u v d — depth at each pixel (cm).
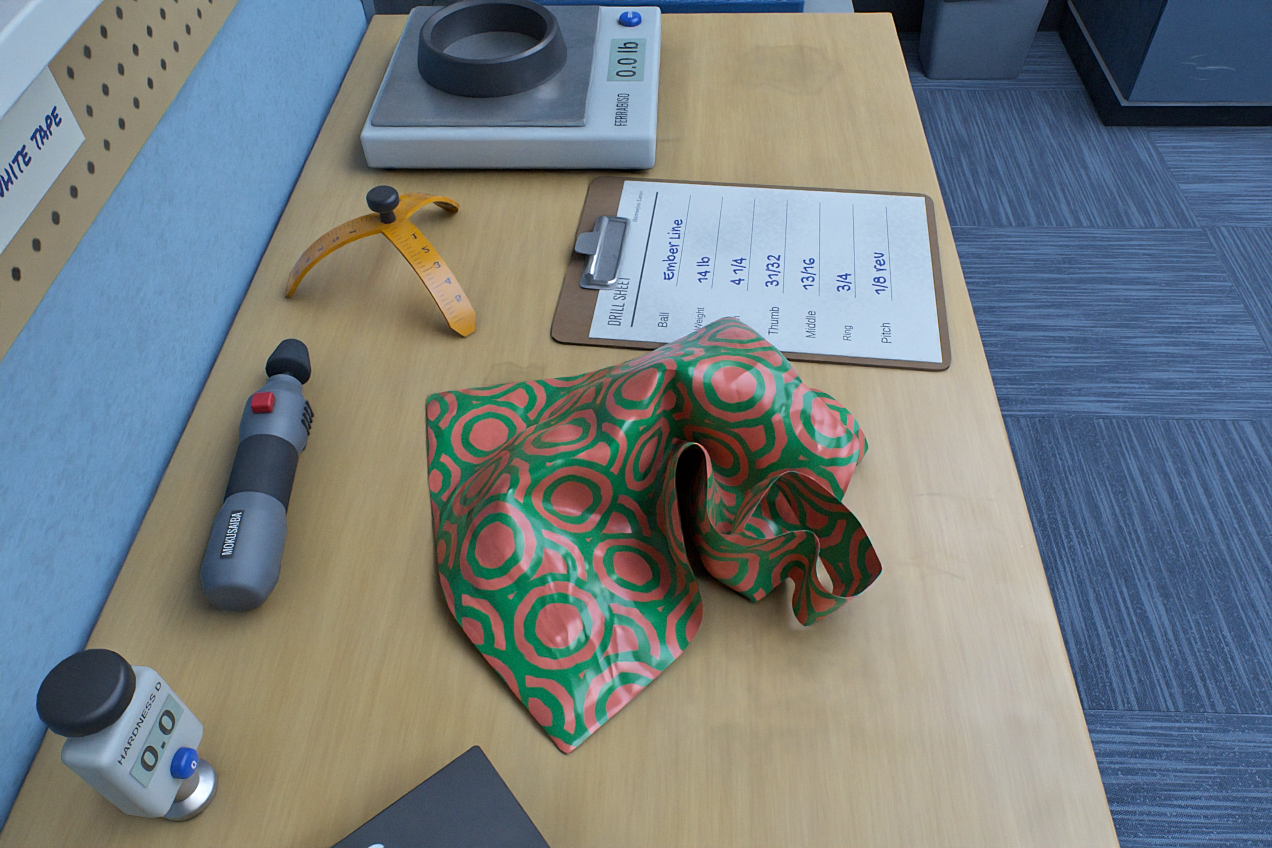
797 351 76.8
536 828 48.8
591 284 82.5
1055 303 212.2
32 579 58.6
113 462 66.8
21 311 54.6
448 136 91.1
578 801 54.5
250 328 80.7
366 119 101.3
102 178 62.0
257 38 88.2
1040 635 60.5
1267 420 188.9
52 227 57.1
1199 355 200.8
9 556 56.5
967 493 67.8
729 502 66.7
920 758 55.6
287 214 90.9
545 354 77.9
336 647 61.1
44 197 56.4
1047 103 264.6
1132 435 187.2
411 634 61.6
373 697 58.9
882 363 75.9
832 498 59.9
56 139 57.2
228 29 82.6
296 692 59.2
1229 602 163.0
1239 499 176.8
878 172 93.0
